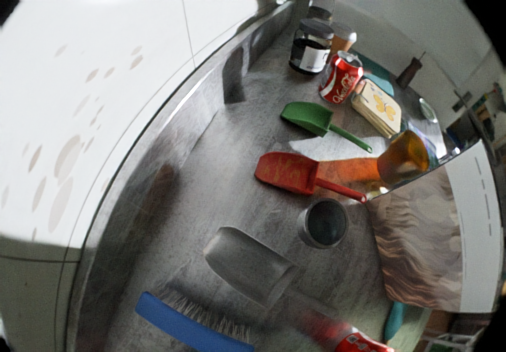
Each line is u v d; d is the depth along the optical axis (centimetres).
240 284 21.6
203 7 15.4
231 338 15.6
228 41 26.0
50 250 9.5
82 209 13.6
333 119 32.2
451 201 9.9
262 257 23.7
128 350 17.1
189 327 15.3
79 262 14.0
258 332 20.2
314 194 27.2
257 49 33.6
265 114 31.7
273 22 32.8
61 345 7.6
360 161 29.4
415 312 18.7
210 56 24.1
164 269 22.9
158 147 19.7
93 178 14.2
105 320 16.9
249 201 26.6
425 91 42.9
